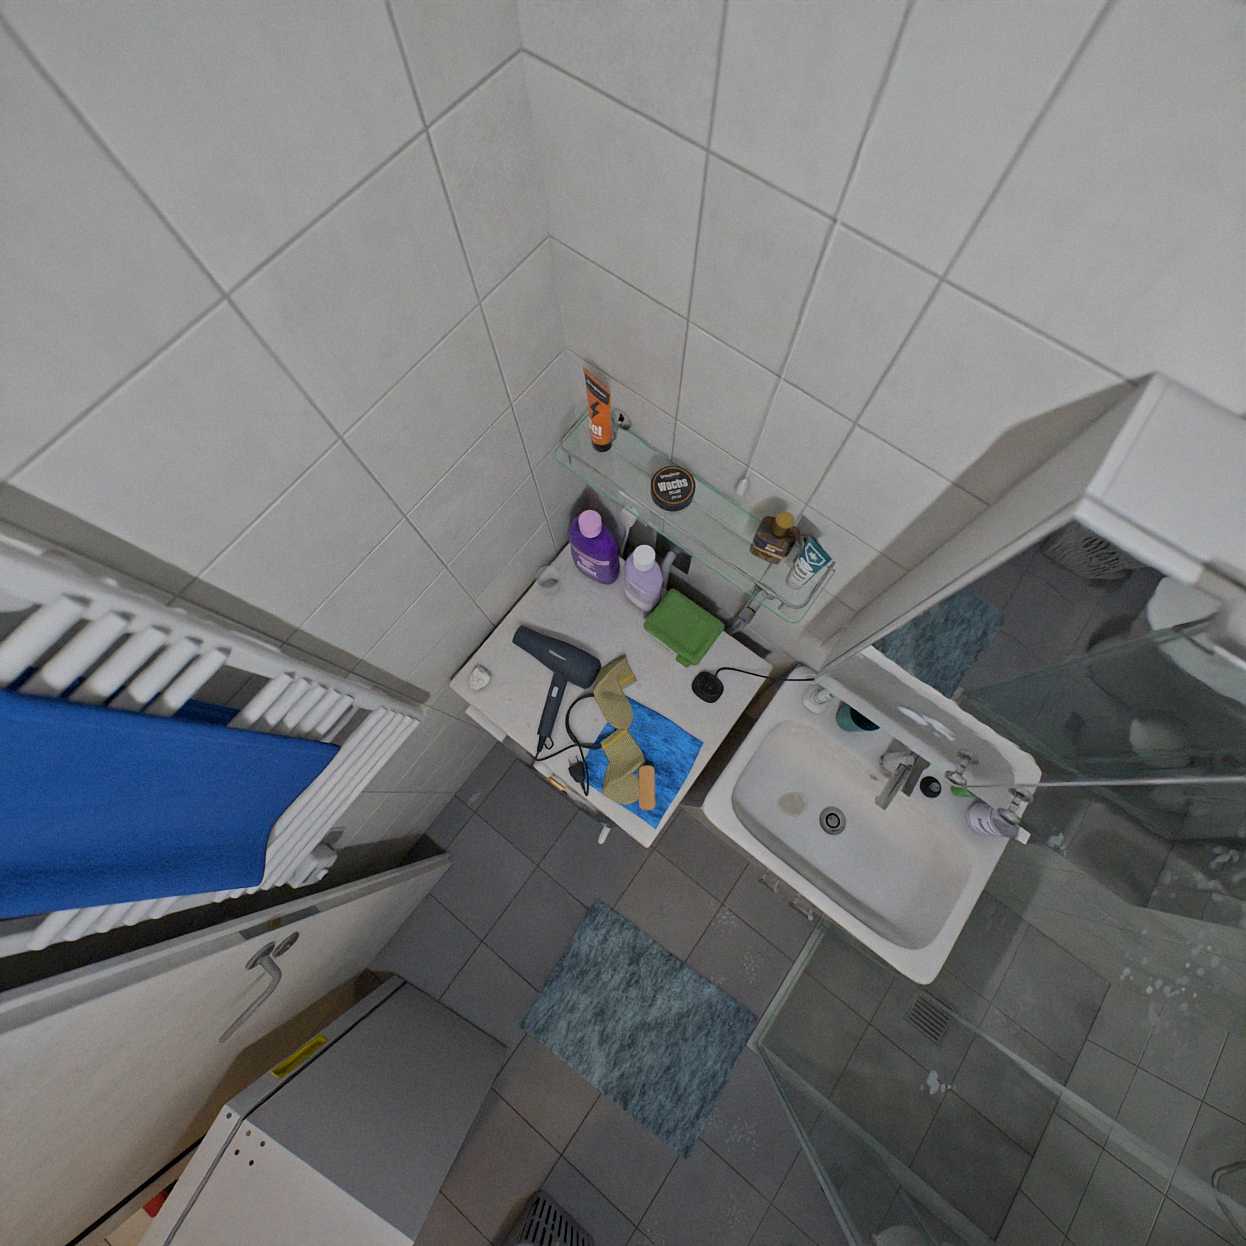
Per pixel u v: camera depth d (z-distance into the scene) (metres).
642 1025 1.888
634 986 1.920
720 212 0.577
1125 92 0.343
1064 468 0.494
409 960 1.945
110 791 0.565
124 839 0.636
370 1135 1.231
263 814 0.846
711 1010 1.901
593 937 1.961
